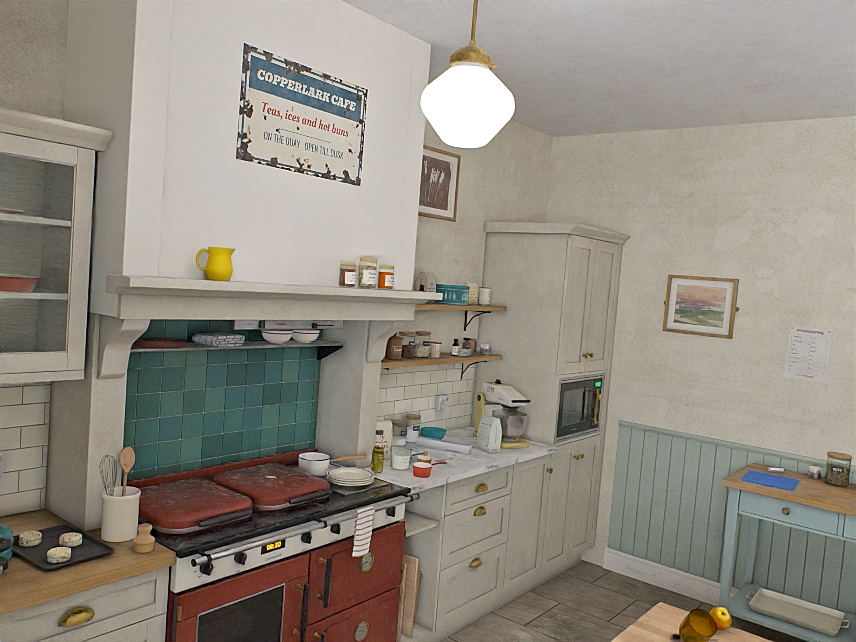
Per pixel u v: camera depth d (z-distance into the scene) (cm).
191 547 230.4
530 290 432.9
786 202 411.1
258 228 260.9
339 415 344.6
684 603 433.3
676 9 264.6
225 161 247.4
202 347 281.2
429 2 276.5
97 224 232.7
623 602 427.8
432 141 404.0
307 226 278.9
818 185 400.8
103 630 214.1
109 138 224.8
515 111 439.3
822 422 399.1
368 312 307.7
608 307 464.6
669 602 433.1
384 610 308.5
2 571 204.3
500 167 459.0
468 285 424.9
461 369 445.9
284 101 264.0
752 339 422.3
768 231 417.1
